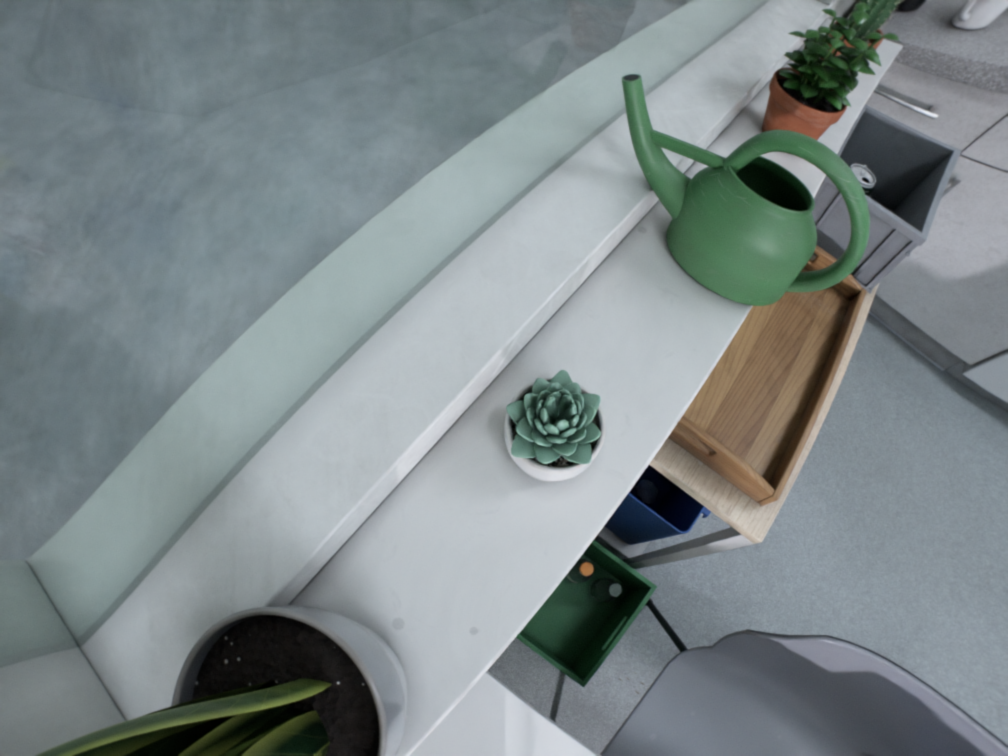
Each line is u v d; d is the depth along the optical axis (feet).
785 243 1.413
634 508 3.307
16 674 0.925
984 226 3.724
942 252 4.125
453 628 1.292
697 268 1.699
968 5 3.077
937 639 3.960
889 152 2.547
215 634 0.889
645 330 1.674
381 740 0.803
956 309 4.404
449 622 1.299
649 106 1.953
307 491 1.285
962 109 3.301
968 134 3.377
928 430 4.888
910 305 4.805
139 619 1.118
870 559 4.312
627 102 1.471
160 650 1.088
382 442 1.343
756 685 2.622
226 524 1.241
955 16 3.221
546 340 1.657
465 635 1.284
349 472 1.308
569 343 1.652
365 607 1.312
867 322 5.500
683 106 1.965
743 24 2.370
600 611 4.197
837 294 2.484
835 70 1.662
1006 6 3.095
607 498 1.442
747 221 1.426
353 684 0.890
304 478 1.300
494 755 1.823
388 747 0.816
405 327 1.490
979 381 4.711
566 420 1.196
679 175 1.619
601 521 1.415
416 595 1.329
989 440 4.824
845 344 2.218
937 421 4.933
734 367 2.292
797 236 1.398
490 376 1.524
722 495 2.069
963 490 4.578
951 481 4.624
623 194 1.718
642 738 2.528
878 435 4.876
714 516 4.570
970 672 3.850
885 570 4.255
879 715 2.079
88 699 0.984
